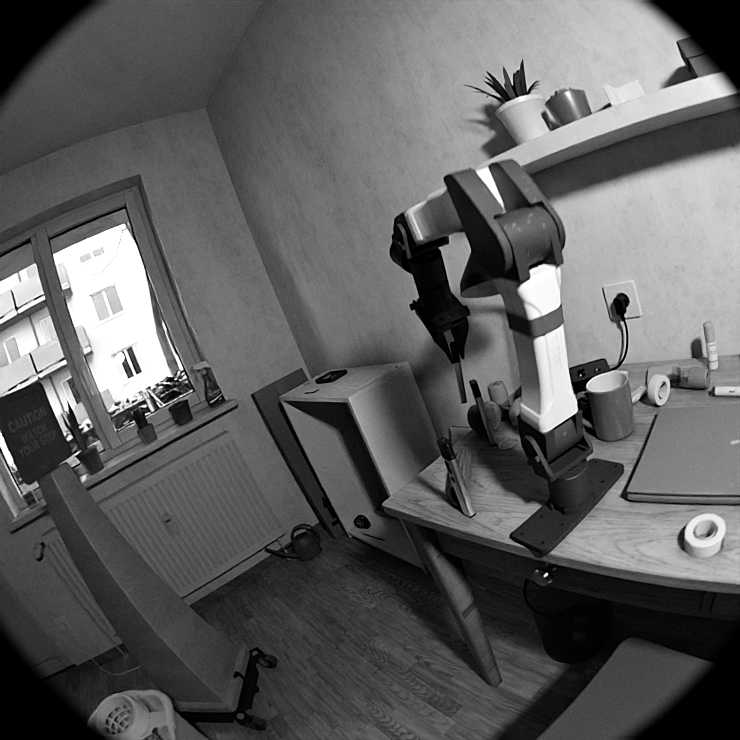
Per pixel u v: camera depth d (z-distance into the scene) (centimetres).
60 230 154.4
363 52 101.1
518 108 65.8
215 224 195.0
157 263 187.8
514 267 39.1
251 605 167.1
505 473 68.0
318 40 110.4
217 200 195.7
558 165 79.0
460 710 83.0
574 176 77.3
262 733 89.8
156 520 159.6
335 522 203.6
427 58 87.9
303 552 191.2
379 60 98.9
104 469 149.8
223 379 194.5
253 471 199.6
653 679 36.7
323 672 115.1
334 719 92.2
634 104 45.1
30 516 122.6
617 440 60.2
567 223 84.4
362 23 94.7
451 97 90.0
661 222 66.0
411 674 103.6
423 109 98.2
